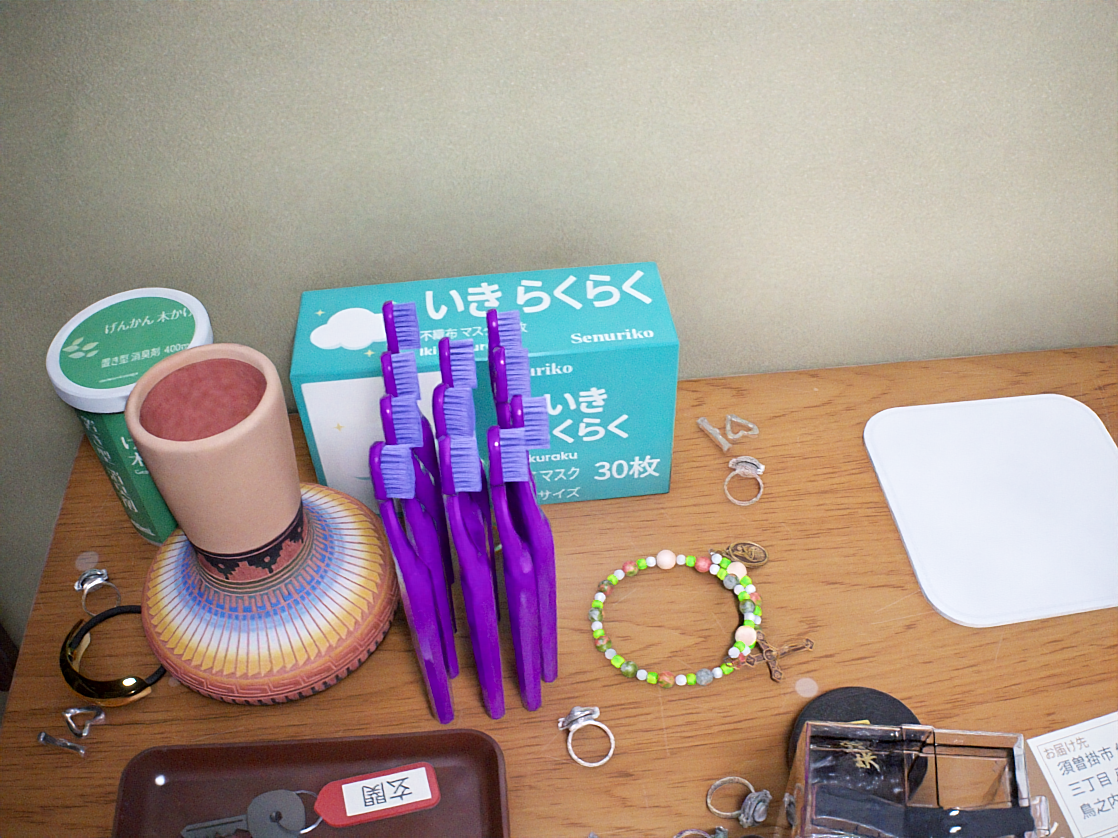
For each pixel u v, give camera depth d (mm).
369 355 485
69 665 464
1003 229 566
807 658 477
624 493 551
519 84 486
